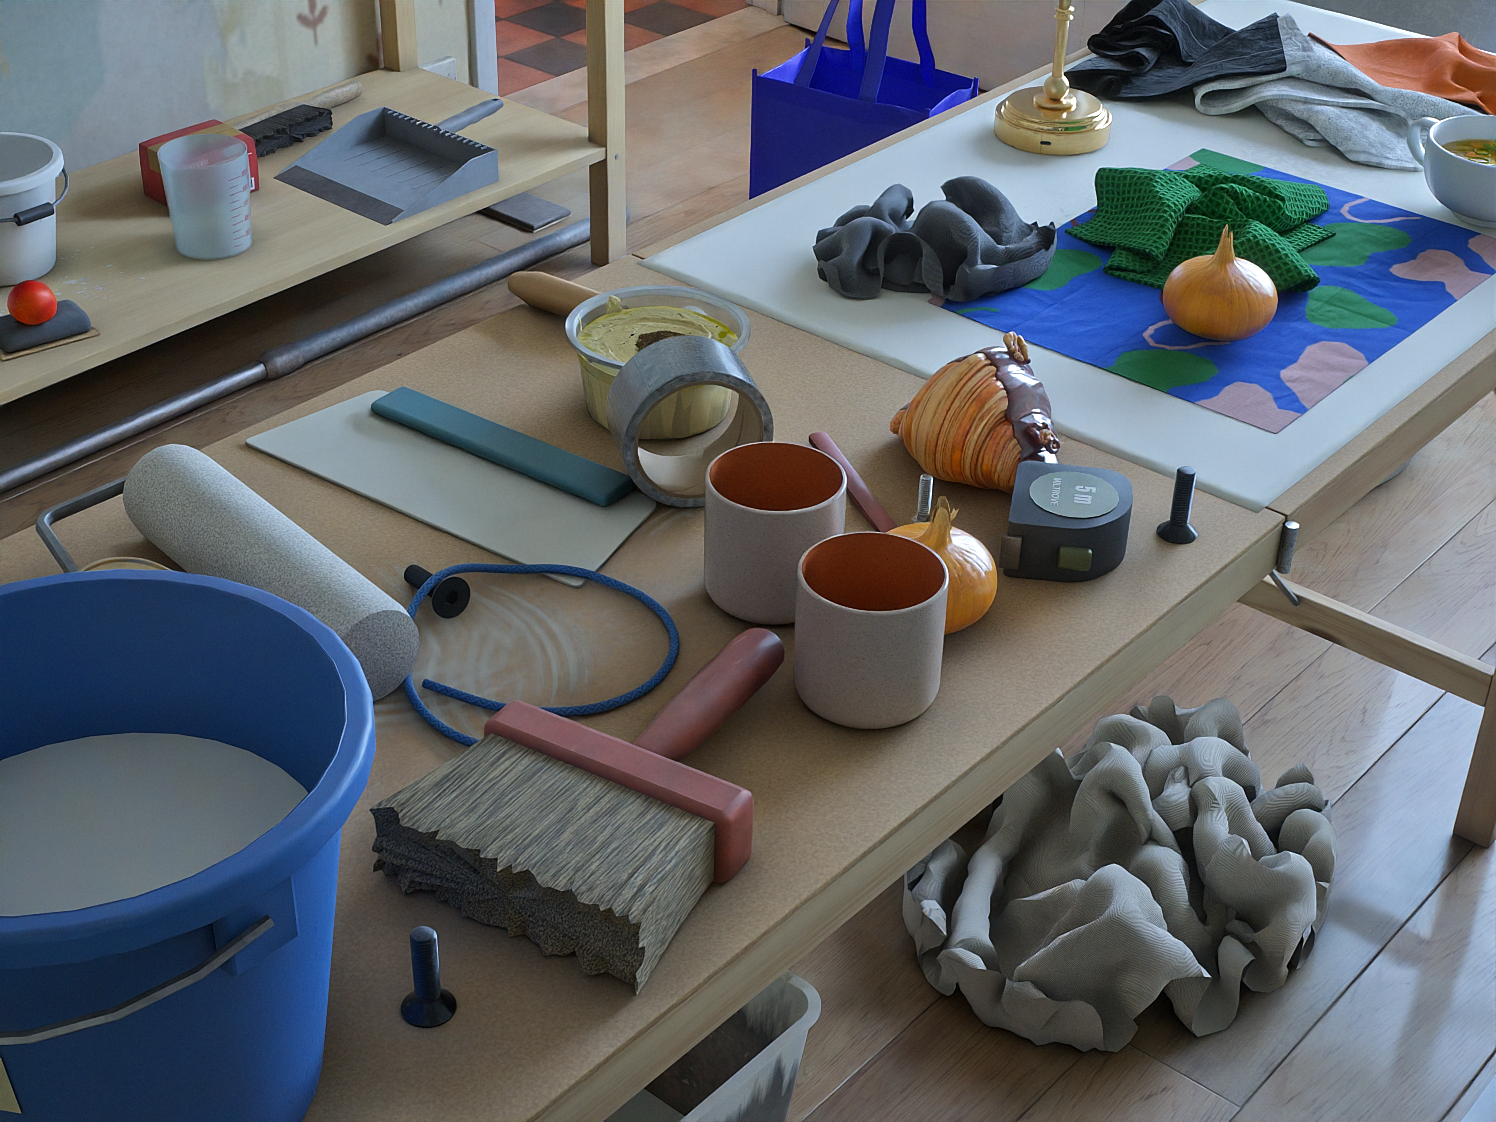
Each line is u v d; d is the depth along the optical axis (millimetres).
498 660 1196
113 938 739
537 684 1178
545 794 1035
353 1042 952
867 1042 1970
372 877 1043
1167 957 1923
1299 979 2051
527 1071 940
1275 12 1957
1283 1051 1972
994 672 1195
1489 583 2633
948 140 1844
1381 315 1575
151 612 916
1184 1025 1997
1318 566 2658
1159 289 1604
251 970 808
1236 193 1648
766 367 1492
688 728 1098
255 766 924
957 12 3953
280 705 910
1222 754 2140
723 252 1646
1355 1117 1907
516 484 1348
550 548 1287
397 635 1146
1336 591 2612
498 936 1011
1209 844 2044
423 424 1394
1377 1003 2026
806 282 1605
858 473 1374
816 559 1157
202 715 934
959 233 1571
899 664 1118
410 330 3142
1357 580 2634
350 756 814
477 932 1013
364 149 3183
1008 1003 1959
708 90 3973
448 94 3385
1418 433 1475
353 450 1379
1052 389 1472
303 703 895
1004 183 1767
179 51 3200
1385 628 2193
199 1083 825
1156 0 2018
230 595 903
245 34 3281
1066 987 1966
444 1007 965
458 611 1228
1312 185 1722
